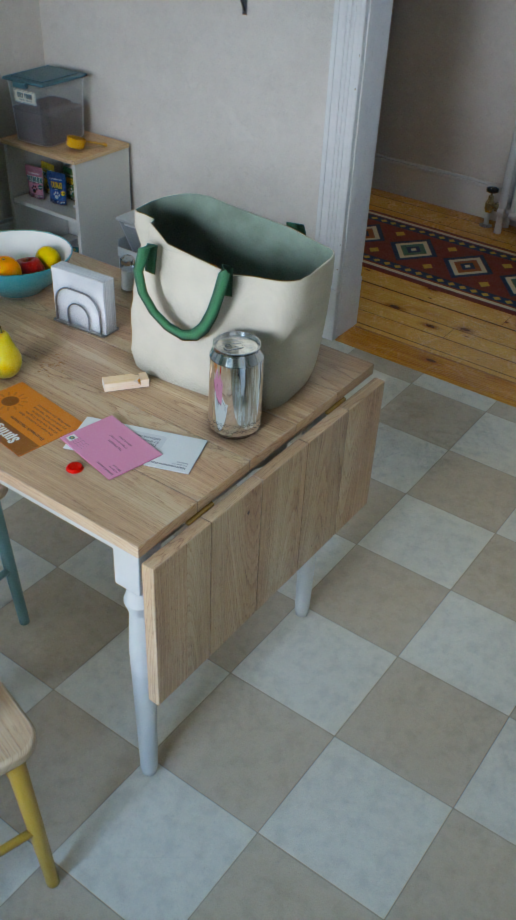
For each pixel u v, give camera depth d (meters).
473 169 4.593
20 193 3.814
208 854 1.774
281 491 1.676
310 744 1.994
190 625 1.579
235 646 2.219
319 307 1.673
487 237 4.453
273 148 3.282
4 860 1.746
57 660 2.160
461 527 2.624
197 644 1.633
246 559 1.665
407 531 2.600
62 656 2.171
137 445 1.605
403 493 2.745
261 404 1.628
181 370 1.754
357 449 1.912
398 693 2.120
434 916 1.690
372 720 2.053
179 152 3.558
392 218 4.598
